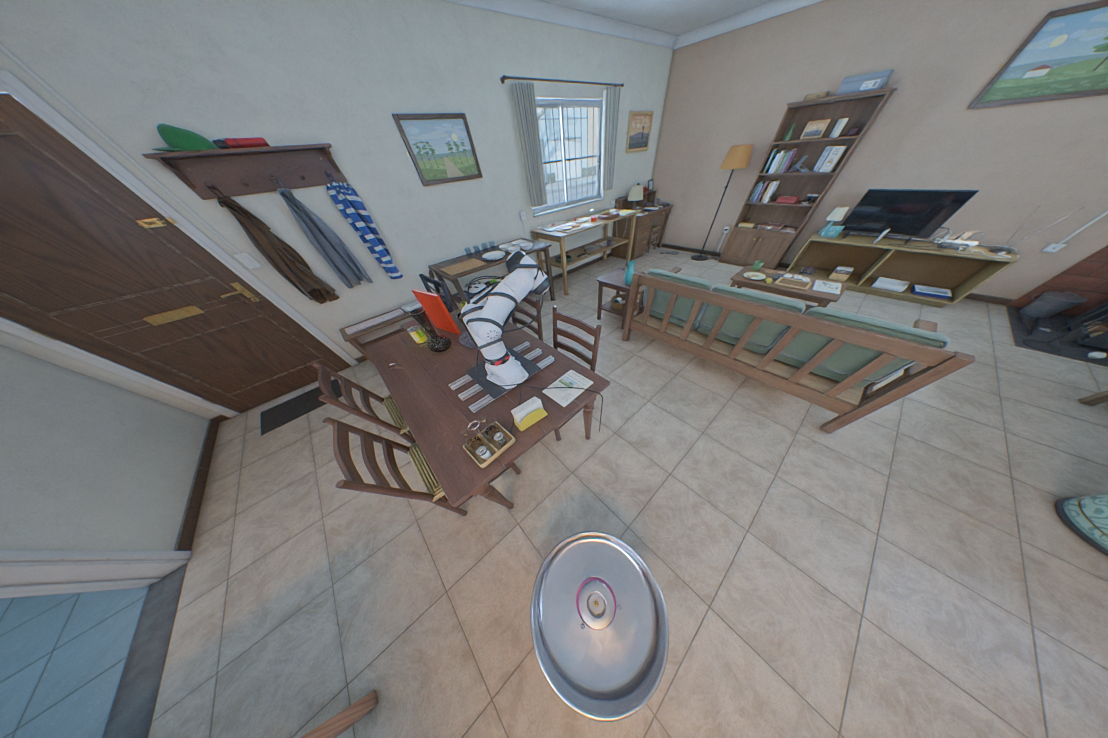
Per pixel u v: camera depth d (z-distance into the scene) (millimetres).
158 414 1727
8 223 1166
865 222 2591
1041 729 779
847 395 1453
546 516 1348
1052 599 979
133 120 1223
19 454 1111
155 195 1358
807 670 899
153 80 1203
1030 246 2165
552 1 1942
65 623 1171
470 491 802
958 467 1365
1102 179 1830
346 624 1090
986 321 2264
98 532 1143
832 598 1029
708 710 853
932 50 1977
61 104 1107
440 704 908
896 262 2715
